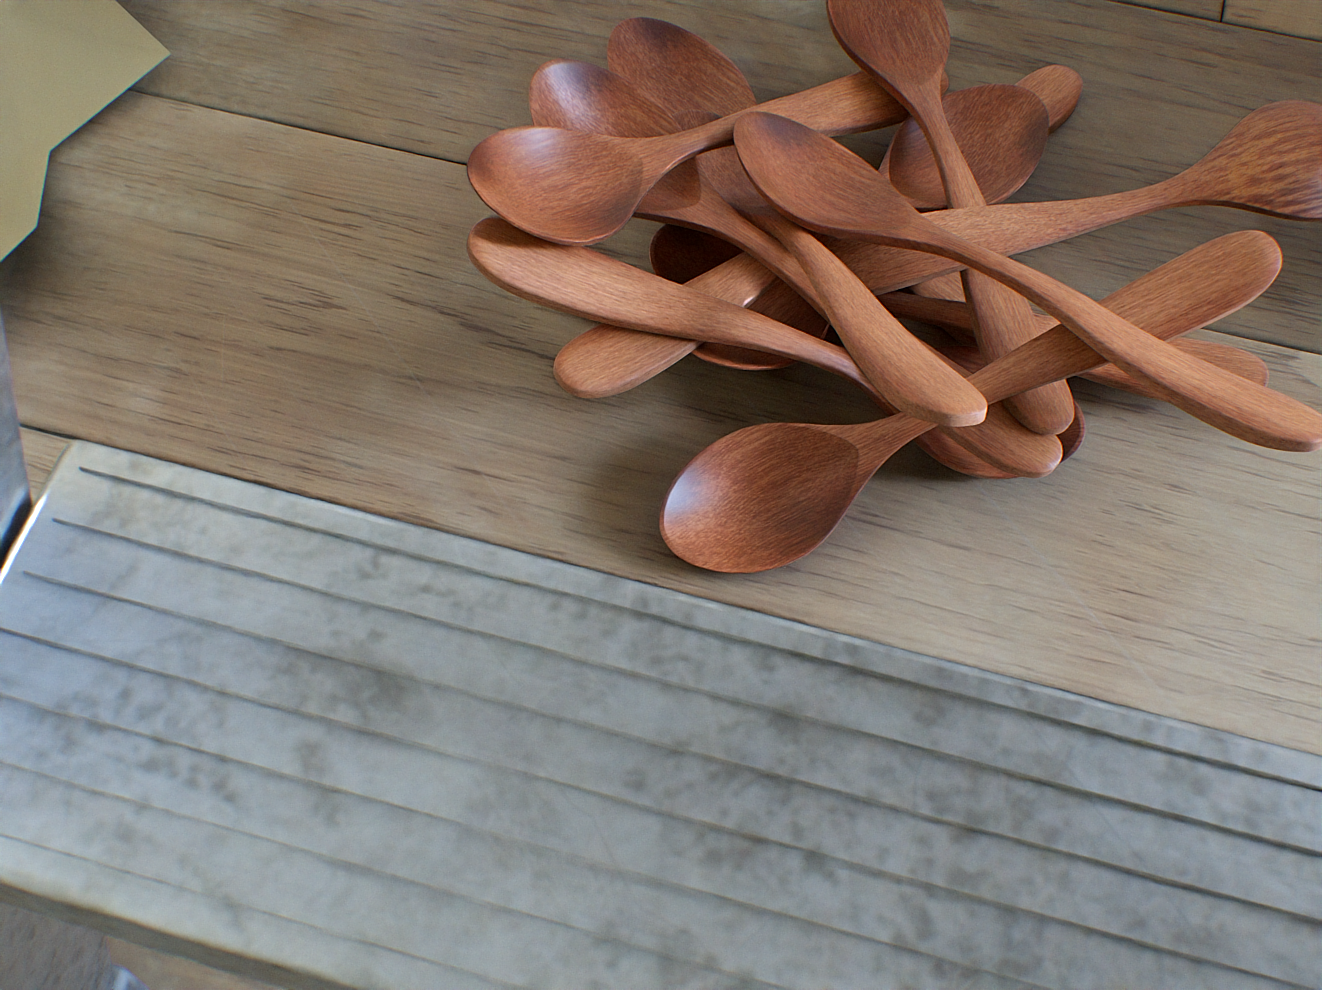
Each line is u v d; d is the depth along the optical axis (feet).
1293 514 1.707
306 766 0.903
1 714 0.923
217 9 2.067
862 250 1.718
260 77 2.011
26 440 1.764
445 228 1.896
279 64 2.021
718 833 0.887
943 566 1.681
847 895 0.870
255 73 2.014
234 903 0.869
